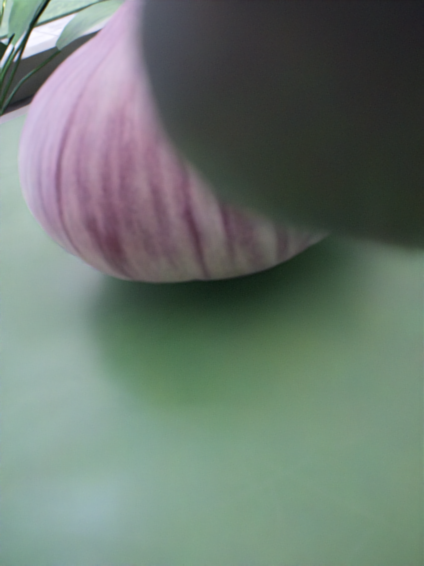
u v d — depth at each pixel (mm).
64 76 117
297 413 99
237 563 82
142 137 105
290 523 85
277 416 99
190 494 91
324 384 103
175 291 130
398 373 102
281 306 120
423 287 117
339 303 118
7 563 88
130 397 109
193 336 118
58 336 125
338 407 99
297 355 109
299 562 80
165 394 108
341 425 96
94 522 90
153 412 105
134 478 95
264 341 113
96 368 116
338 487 88
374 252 128
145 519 89
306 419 98
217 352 113
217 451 96
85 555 87
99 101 108
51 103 116
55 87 117
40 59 1323
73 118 110
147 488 93
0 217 170
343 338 110
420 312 112
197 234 107
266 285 126
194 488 92
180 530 87
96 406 108
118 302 130
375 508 84
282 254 116
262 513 87
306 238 116
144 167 105
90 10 1227
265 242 111
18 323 131
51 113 115
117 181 106
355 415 97
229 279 130
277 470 92
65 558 87
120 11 118
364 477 88
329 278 124
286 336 113
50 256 150
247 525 86
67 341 124
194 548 85
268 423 99
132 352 118
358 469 89
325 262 128
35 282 142
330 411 98
